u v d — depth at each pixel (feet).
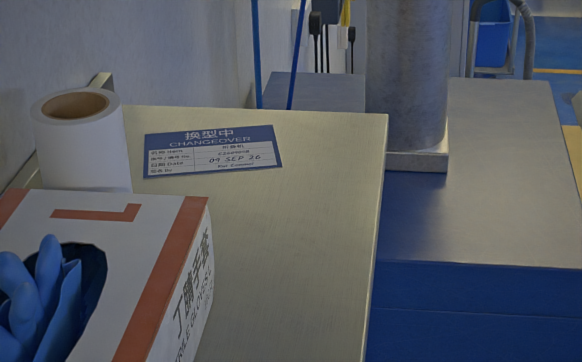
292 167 2.294
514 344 3.601
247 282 1.876
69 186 1.853
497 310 3.529
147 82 3.100
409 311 3.582
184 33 3.558
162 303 1.456
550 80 15.127
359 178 2.240
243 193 2.188
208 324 1.759
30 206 1.724
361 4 11.074
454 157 4.171
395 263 3.478
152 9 3.116
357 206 2.126
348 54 11.417
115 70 2.764
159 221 1.669
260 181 2.236
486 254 3.493
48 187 1.883
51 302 1.462
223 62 4.296
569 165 4.086
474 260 3.460
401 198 3.866
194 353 1.667
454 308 3.549
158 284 1.501
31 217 1.689
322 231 2.037
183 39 3.547
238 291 1.850
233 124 2.512
